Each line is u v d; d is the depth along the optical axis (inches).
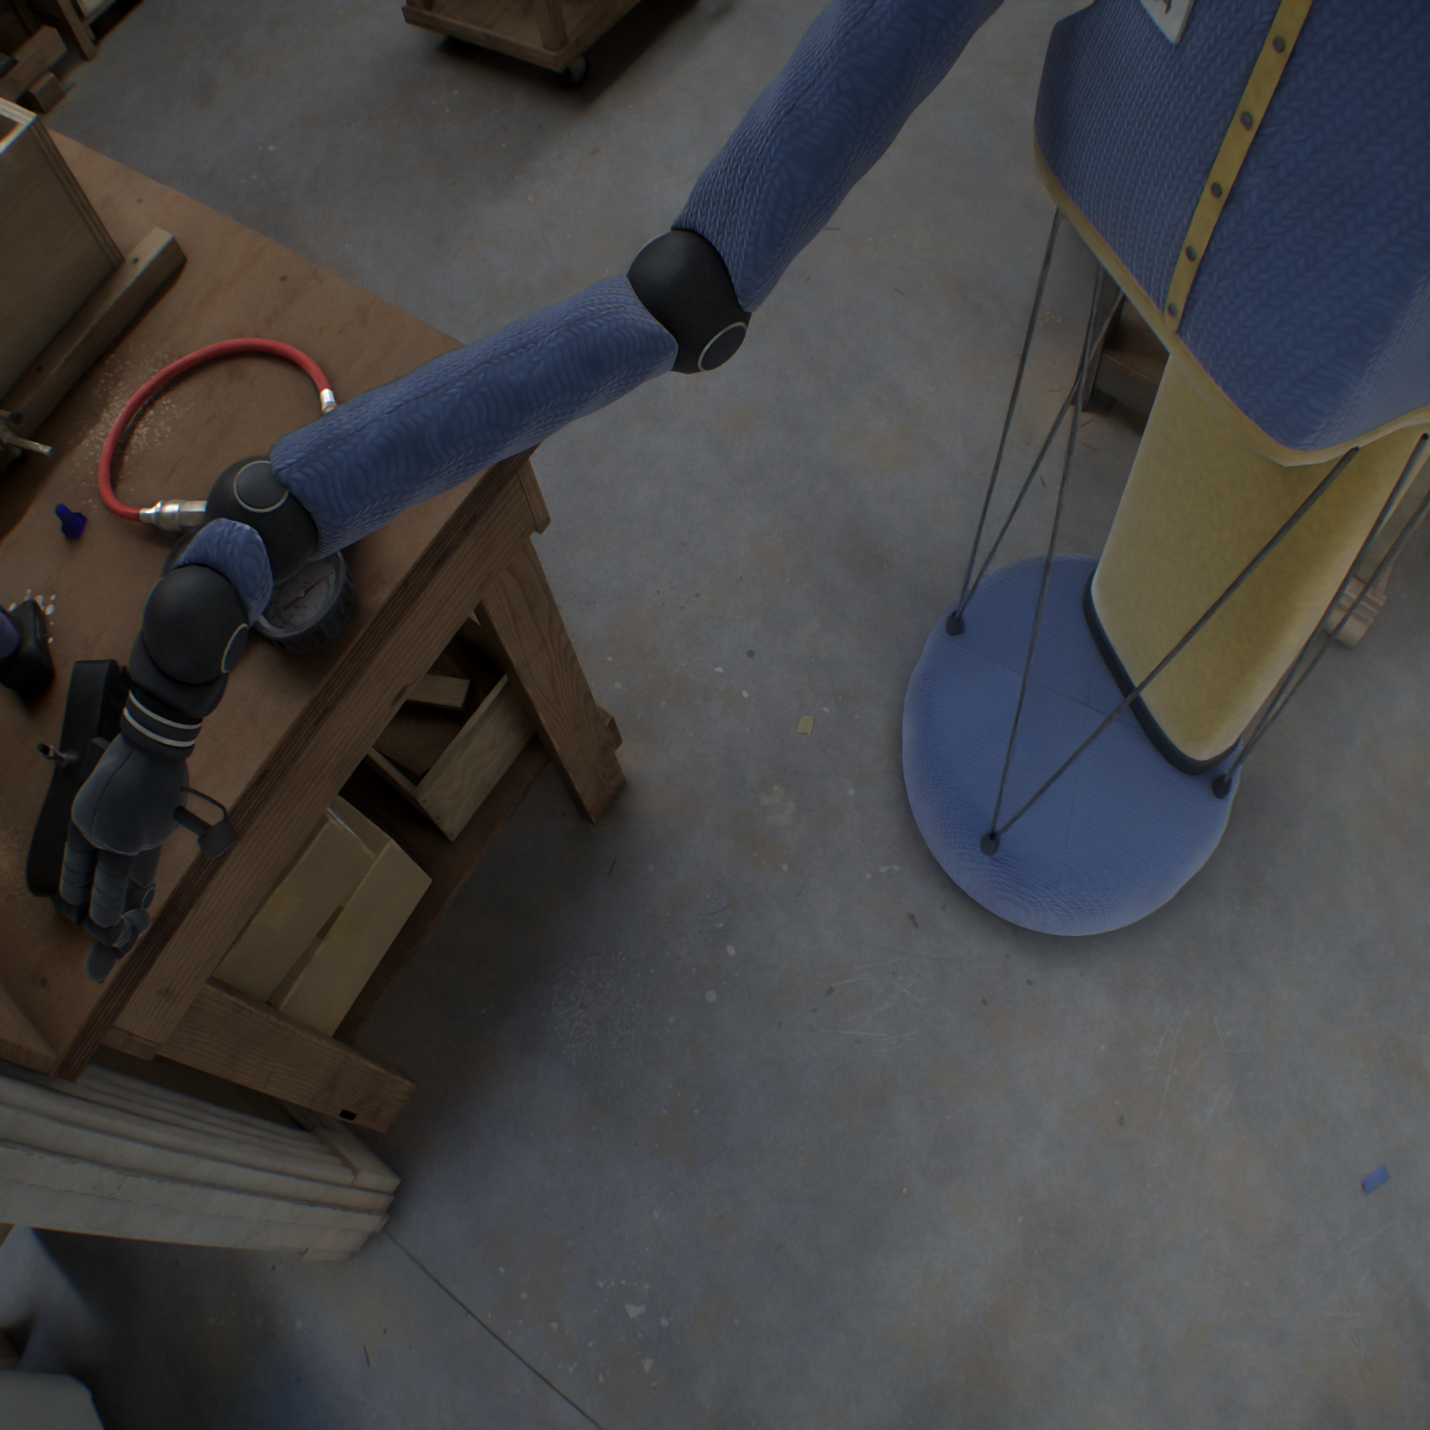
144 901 32.03
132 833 28.34
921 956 66.00
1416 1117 57.99
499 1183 63.59
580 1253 61.57
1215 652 51.96
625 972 67.70
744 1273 60.21
